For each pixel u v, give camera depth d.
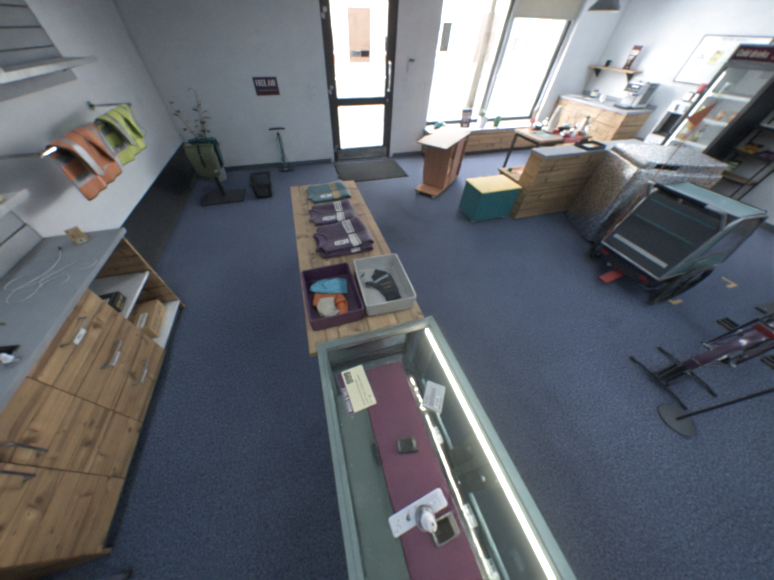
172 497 1.353
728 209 1.825
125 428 1.392
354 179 4.156
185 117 3.642
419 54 3.893
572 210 3.328
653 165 2.376
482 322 2.197
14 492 0.900
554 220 3.398
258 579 1.160
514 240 3.058
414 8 3.508
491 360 1.948
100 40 2.460
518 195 3.247
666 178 2.397
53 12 1.988
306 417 1.640
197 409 1.661
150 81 3.236
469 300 2.372
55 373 1.104
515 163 4.808
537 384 1.823
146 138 2.901
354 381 0.836
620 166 2.659
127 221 2.340
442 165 3.622
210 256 2.738
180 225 3.138
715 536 1.290
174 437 1.547
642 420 1.668
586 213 3.073
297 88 3.767
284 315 2.207
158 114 3.272
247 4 3.063
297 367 1.877
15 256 1.391
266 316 2.196
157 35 3.037
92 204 1.996
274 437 1.558
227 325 2.123
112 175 1.889
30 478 0.936
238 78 3.507
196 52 3.224
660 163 2.353
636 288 2.527
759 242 3.133
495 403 1.725
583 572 1.195
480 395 1.761
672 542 1.271
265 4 3.103
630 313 2.301
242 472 1.434
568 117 4.896
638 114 4.113
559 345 2.053
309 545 1.239
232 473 1.430
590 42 4.465
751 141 3.304
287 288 2.432
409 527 0.578
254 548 1.228
